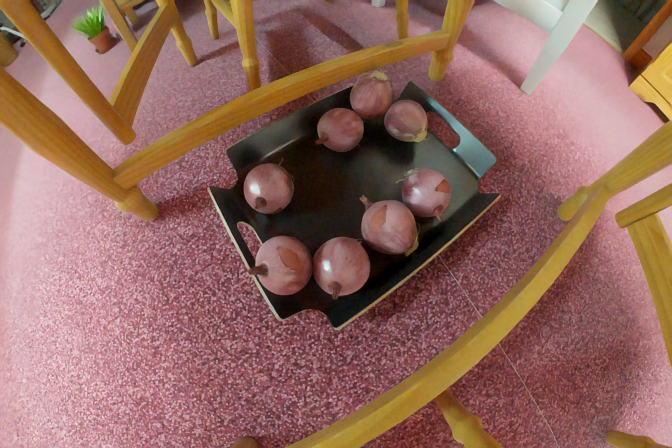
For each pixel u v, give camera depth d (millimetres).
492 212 415
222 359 327
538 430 257
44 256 384
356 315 309
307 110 455
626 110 569
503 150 472
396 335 340
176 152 341
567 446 234
